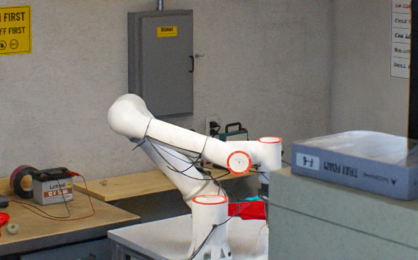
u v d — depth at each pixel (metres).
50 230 3.405
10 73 3.852
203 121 4.522
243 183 4.738
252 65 4.660
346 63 4.913
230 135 4.379
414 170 1.157
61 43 3.981
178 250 3.218
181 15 4.228
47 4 3.910
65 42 3.993
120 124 2.984
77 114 4.083
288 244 1.312
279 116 4.823
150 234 3.401
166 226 3.503
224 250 3.036
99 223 3.503
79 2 4.005
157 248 3.239
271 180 1.326
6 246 3.249
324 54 4.959
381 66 4.716
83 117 4.105
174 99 4.271
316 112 4.984
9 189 3.904
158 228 3.477
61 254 3.413
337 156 1.241
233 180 4.694
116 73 4.177
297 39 4.822
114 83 4.178
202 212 3.002
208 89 4.512
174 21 4.206
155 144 2.973
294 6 4.777
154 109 4.210
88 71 4.086
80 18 4.020
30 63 3.903
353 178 1.223
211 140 2.996
